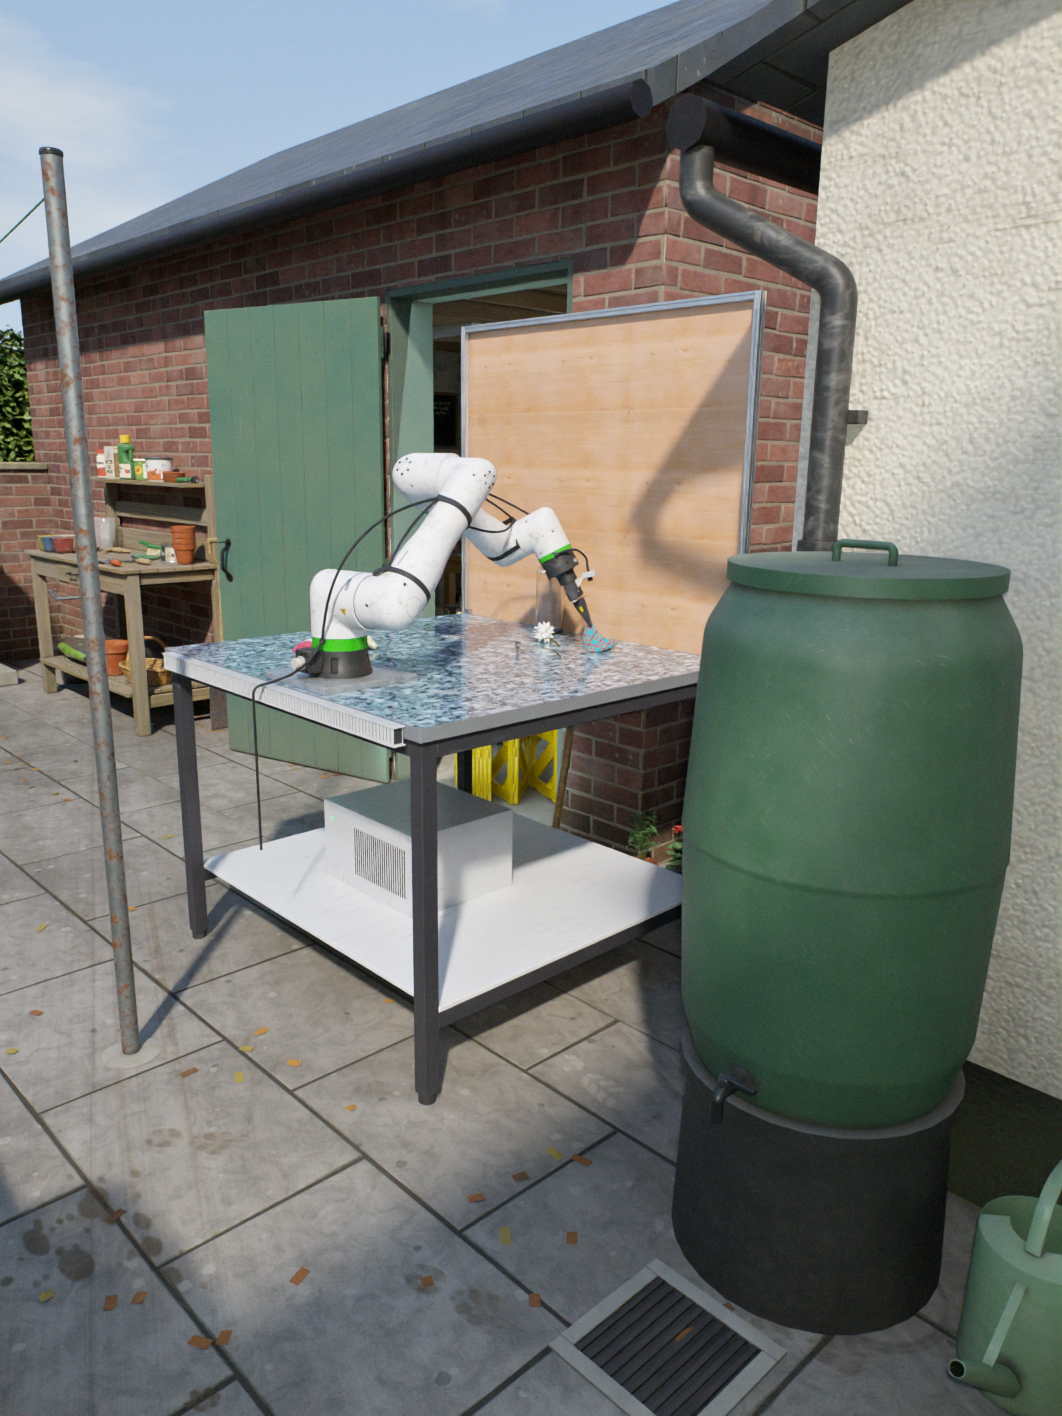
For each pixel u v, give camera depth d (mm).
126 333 5928
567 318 3089
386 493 4392
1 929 3167
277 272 4720
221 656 2819
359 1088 2399
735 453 2761
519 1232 1959
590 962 3016
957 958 1590
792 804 1541
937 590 1469
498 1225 1976
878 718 1476
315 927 2688
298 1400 1605
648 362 2922
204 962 2984
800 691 1510
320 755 4789
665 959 3043
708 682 1669
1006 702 1536
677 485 2916
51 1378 1637
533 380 3258
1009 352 1752
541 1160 2164
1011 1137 1973
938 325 1831
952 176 1774
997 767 1547
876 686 1468
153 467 5565
